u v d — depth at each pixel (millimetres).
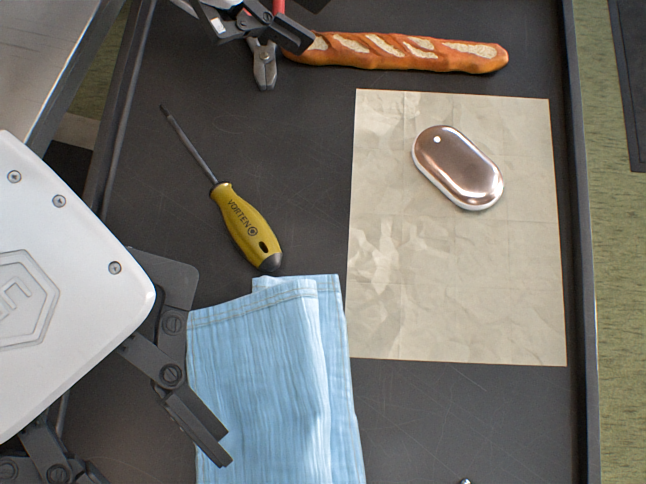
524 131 825
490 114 834
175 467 685
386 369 721
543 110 836
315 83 854
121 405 709
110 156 809
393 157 813
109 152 804
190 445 694
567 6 859
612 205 1742
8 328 295
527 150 815
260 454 668
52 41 899
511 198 792
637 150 1799
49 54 891
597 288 1660
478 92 846
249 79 857
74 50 894
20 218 300
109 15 959
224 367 716
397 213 786
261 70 846
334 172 807
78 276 305
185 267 341
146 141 826
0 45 899
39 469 306
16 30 908
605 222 1725
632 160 1788
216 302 750
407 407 706
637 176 1773
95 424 702
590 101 1860
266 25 653
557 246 769
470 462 684
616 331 1619
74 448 693
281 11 880
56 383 298
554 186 797
